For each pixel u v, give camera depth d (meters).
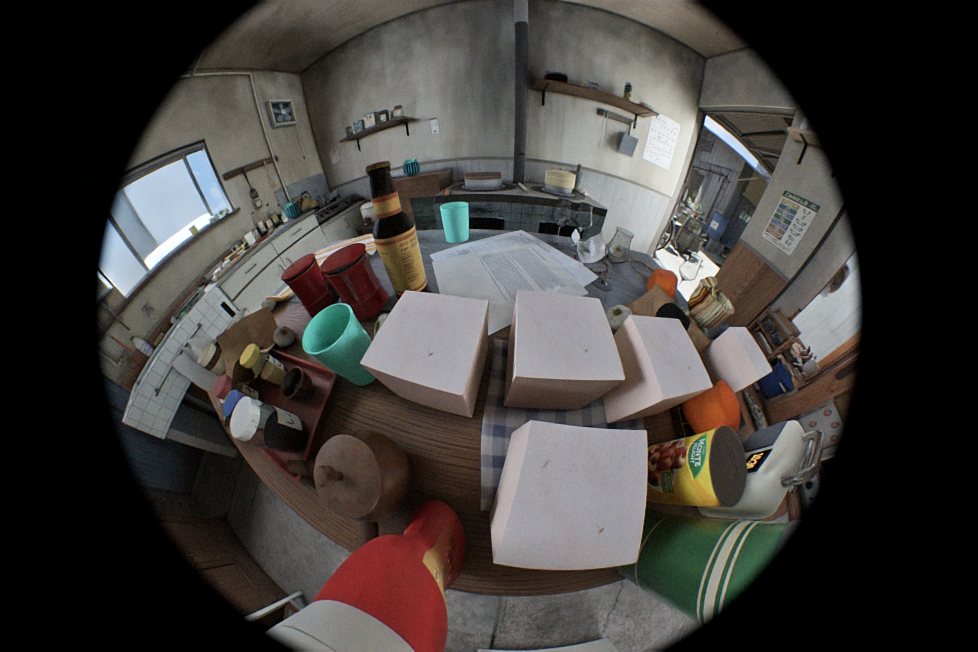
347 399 0.201
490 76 0.756
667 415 0.156
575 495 0.068
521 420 0.187
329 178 1.497
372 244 0.511
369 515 0.077
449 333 0.157
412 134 1.209
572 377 0.123
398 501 0.098
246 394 0.141
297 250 1.052
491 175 1.239
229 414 0.080
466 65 0.681
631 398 0.139
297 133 0.831
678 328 0.142
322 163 1.328
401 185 1.300
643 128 0.758
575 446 0.090
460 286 0.342
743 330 0.117
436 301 0.184
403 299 0.188
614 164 1.135
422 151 1.351
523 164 1.291
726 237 2.304
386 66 0.621
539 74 0.681
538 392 0.149
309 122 0.881
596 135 0.986
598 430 0.094
